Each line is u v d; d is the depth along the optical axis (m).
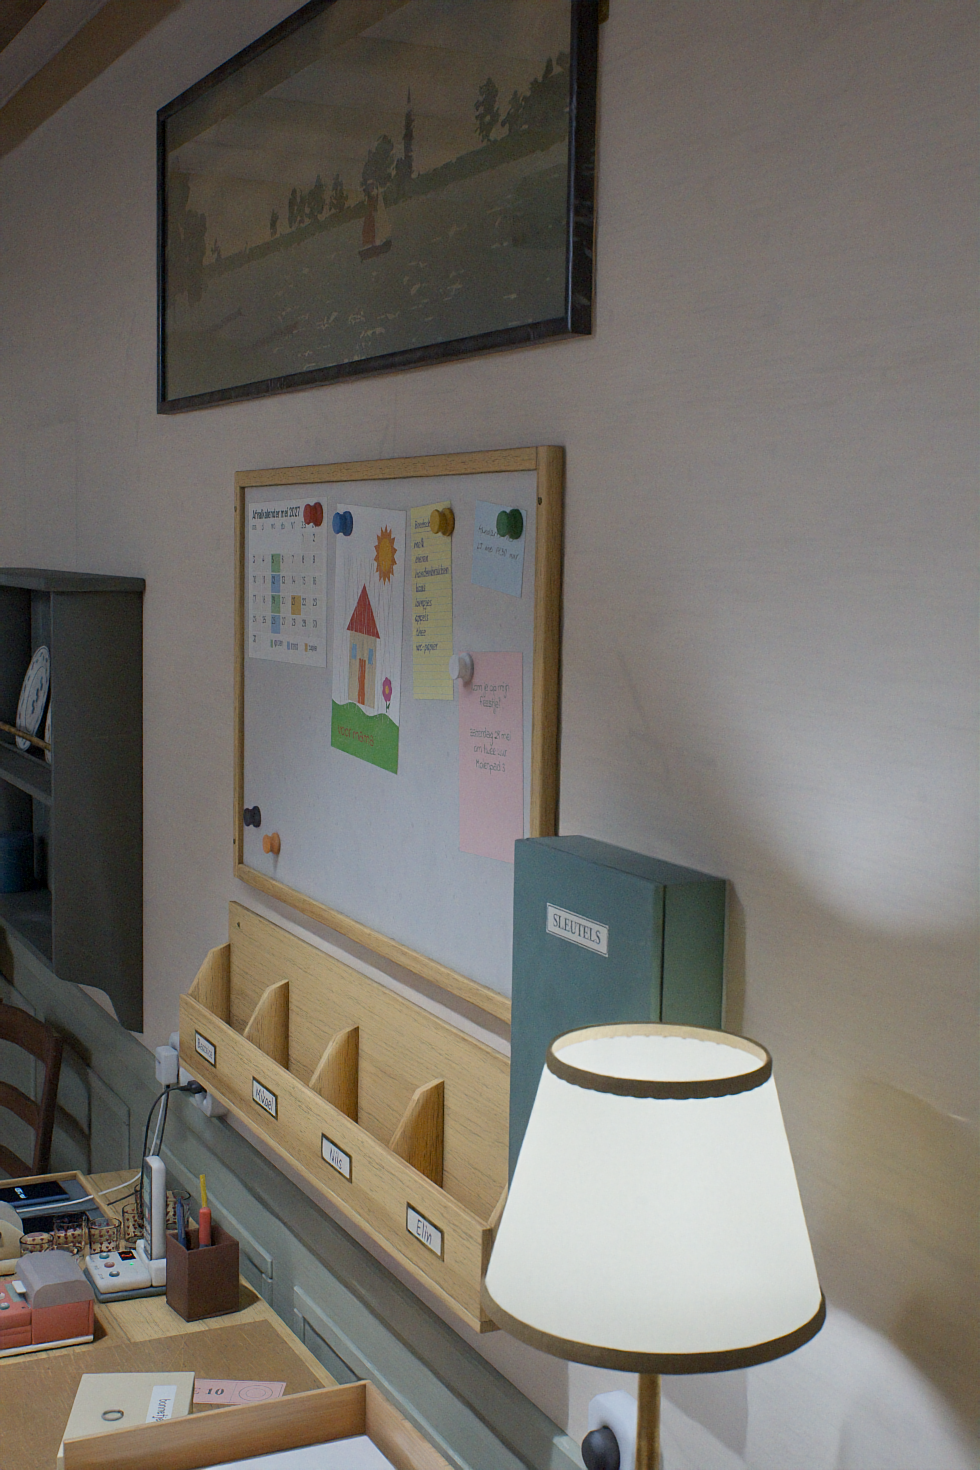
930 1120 1.306
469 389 1.943
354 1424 2.018
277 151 2.410
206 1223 2.483
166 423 2.943
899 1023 1.334
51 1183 2.930
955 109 1.251
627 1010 1.536
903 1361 1.341
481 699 1.912
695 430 1.553
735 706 1.512
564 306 1.706
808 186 1.402
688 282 1.556
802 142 1.407
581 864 1.600
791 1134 1.459
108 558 3.290
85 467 3.420
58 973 3.100
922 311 1.288
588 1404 1.774
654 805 1.631
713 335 1.525
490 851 1.904
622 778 1.680
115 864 3.123
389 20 2.071
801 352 1.416
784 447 1.440
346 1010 2.281
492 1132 1.919
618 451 1.669
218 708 2.745
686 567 1.572
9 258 3.957
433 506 2.005
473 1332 2.004
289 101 2.364
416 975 2.114
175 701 2.943
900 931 1.330
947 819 1.280
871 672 1.351
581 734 1.747
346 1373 2.351
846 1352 1.402
